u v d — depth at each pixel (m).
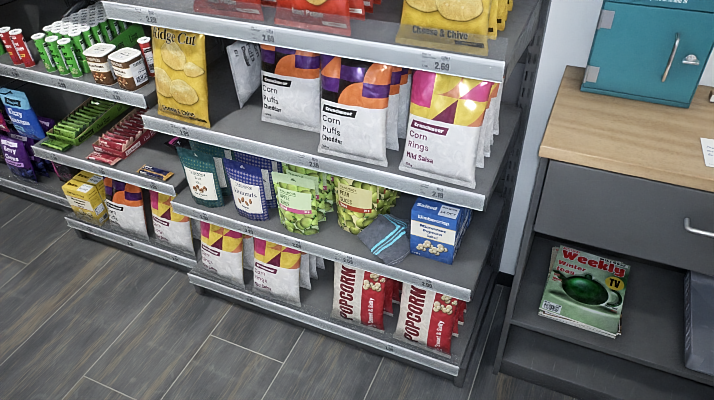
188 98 1.473
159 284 2.149
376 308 1.688
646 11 1.182
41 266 2.250
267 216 1.701
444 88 1.184
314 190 1.547
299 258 1.768
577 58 1.448
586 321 1.540
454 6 1.017
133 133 2.000
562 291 1.624
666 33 1.193
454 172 1.259
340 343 1.907
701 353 1.478
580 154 1.161
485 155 1.363
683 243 1.190
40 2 2.109
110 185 2.049
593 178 1.183
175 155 1.944
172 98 1.497
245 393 1.777
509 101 1.553
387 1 1.295
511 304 1.552
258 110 1.577
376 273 1.567
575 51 1.439
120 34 1.789
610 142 1.185
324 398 1.752
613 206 1.205
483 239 1.606
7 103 2.076
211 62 1.825
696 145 1.164
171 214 1.959
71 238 2.370
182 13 1.275
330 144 1.362
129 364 1.878
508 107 1.534
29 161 2.357
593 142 1.187
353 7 1.204
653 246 1.226
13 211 2.525
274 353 1.888
